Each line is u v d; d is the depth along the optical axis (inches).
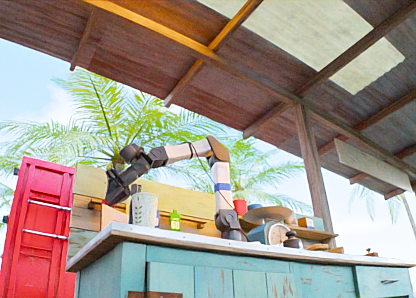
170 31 89.24
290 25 91.62
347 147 120.74
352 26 89.49
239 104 122.39
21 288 114.02
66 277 125.54
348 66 103.50
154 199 36.54
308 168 97.98
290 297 39.43
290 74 108.64
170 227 57.95
